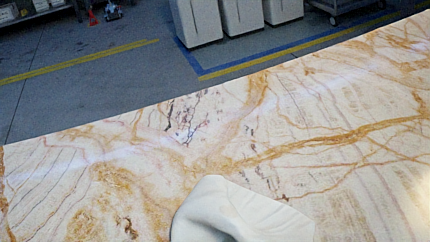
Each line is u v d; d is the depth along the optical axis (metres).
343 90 0.540
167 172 0.488
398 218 0.300
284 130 0.499
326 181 0.387
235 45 2.510
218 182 0.416
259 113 0.555
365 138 0.427
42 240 0.415
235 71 2.176
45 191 0.507
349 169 0.390
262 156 0.464
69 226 0.431
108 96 2.297
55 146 0.614
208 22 2.535
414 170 0.347
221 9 2.605
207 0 2.470
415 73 0.511
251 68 2.156
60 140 0.628
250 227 0.324
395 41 0.621
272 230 0.340
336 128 0.466
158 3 3.954
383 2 2.325
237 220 0.324
